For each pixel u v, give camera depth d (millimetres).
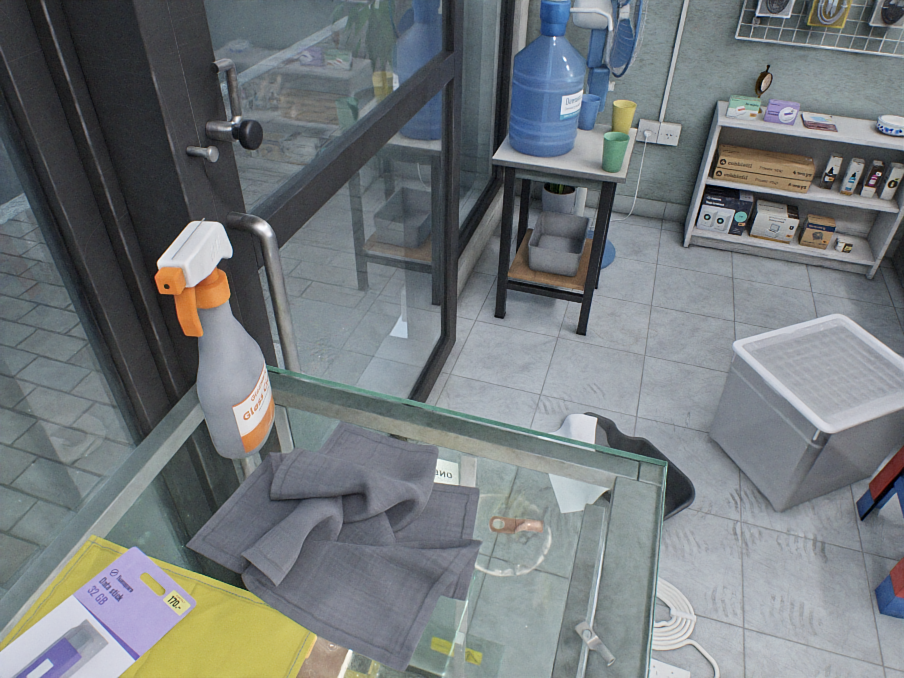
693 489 1659
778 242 2627
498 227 2841
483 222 2633
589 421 1860
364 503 540
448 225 1857
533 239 2236
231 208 816
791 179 2456
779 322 2340
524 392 2039
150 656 463
